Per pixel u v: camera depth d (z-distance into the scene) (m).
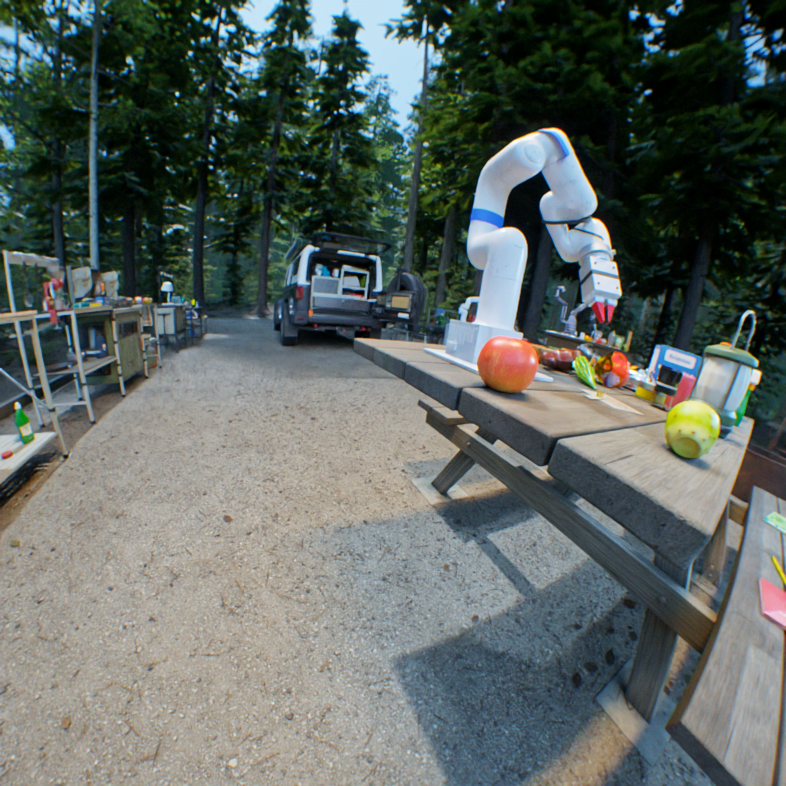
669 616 0.402
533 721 0.467
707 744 0.143
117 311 1.920
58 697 0.354
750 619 0.269
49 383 2.079
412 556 1.018
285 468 1.484
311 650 0.650
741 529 1.091
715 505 0.136
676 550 0.129
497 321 0.505
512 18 3.722
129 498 1.065
